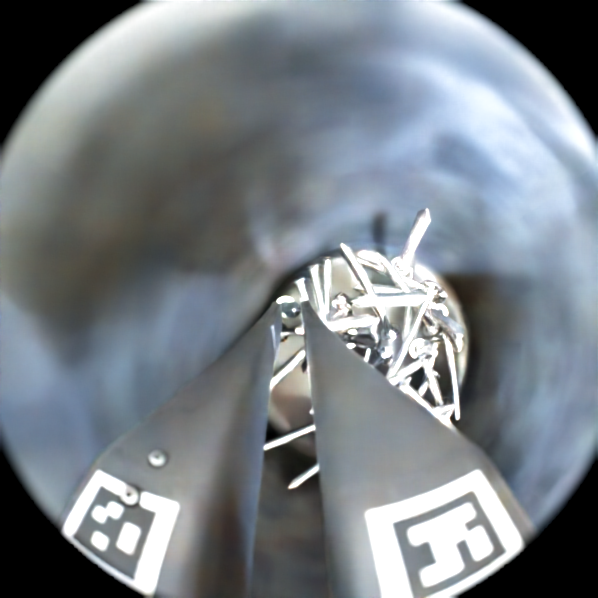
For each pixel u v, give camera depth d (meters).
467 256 0.130
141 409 0.065
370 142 0.072
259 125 0.052
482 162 0.064
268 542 0.068
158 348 0.076
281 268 0.153
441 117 0.052
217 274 0.098
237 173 0.064
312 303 0.182
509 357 0.115
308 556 0.064
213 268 0.093
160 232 0.058
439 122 0.055
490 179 0.069
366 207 0.122
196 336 0.101
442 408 0.126
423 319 0.158
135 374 0.064
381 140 0.071
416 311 0.150
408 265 0.167
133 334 0.062
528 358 0.095
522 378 0.097
